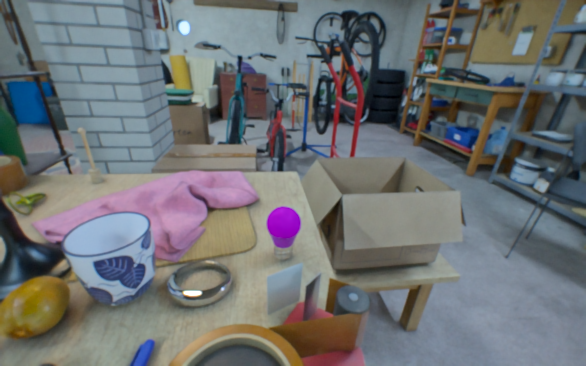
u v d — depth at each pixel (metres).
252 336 0.196
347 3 4.564
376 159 1.116
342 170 1.115
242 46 4.644
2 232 0.279
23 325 0.226
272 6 4.414
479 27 3.230
